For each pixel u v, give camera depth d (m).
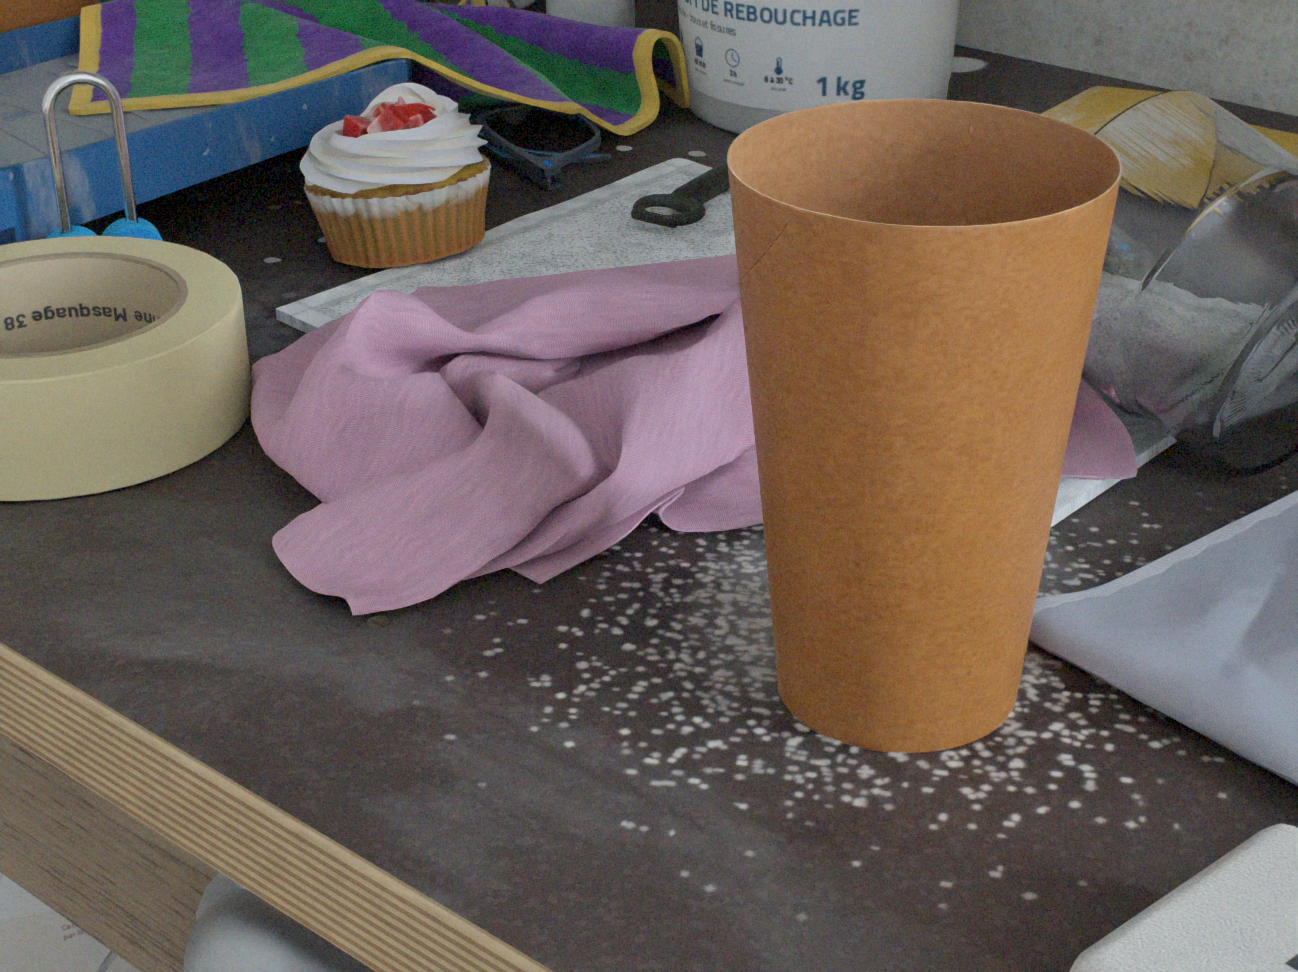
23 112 0.809
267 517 0.589
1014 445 0.445
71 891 0.635
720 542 0.574
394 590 0.545
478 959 0.433
